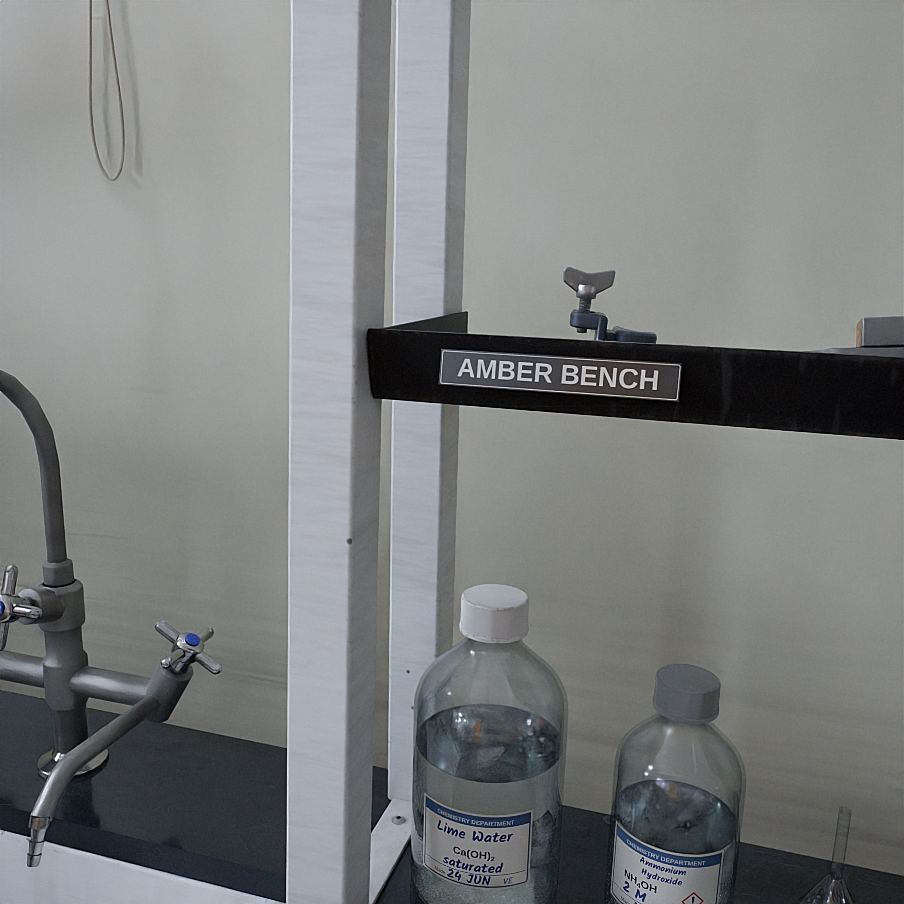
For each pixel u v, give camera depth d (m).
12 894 0.674
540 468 0.915
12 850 0.665
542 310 0.879
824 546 0.848
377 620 1.012
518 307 0.886
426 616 0.634
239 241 0.961
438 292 0.579
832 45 0.757
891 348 0.414
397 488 0.619
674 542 0.890
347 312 0.441
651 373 0.412
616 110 0.819
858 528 0.835
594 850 0.628
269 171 0.934
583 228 0.851
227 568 1.058
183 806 0.665
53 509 0.663
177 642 0.651
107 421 1.064
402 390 0.459
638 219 0.834
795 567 0.860
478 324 0.902
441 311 0.582
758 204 0.800
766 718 0.901
